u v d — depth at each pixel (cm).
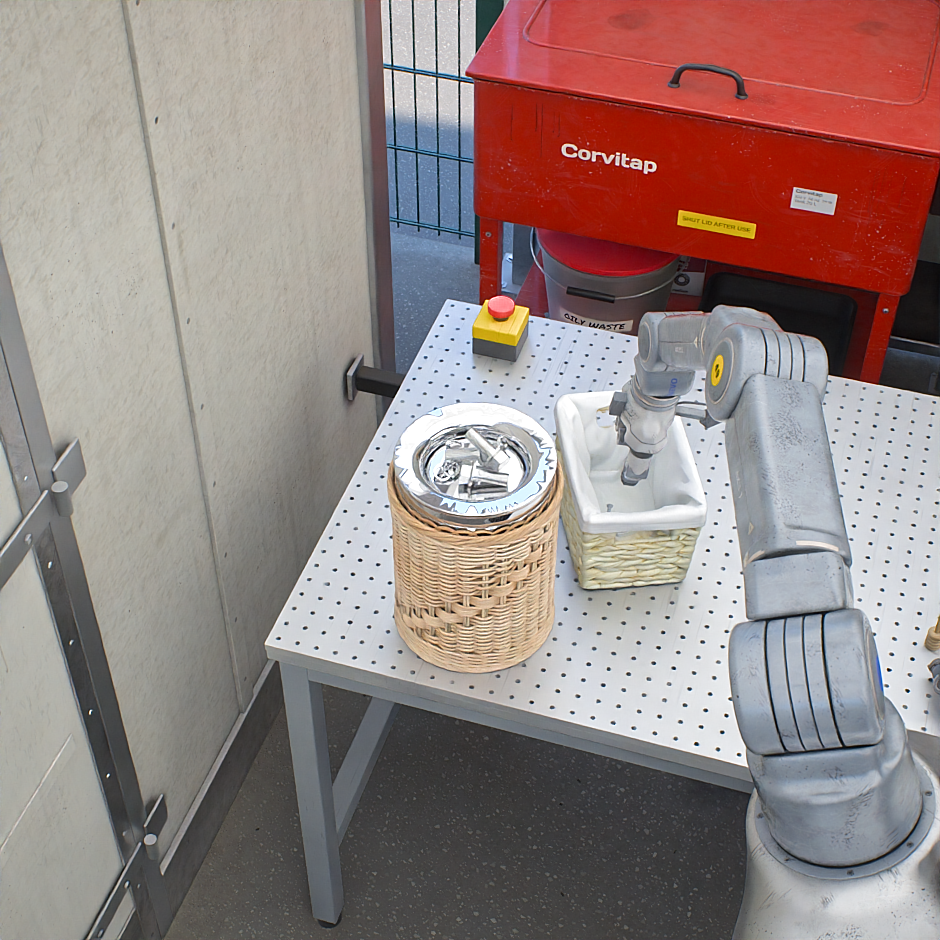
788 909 135.4
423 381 234.5
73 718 198.3
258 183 219.9
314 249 247.3
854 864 135.5
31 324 168.9
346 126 248.9
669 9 274.9
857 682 125.2
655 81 258.2
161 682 226.3
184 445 215.4
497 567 184.6
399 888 254.0
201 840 254.2
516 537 180.0
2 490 168.7
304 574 207.5
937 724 190.9
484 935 248.2
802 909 134.9
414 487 180.2
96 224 177.8
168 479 212.8
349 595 205.0
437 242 375.7
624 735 189.6
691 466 201.8
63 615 188.4
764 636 129.9
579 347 240.2
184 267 200.8
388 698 201.1
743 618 202.5
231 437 231.3
